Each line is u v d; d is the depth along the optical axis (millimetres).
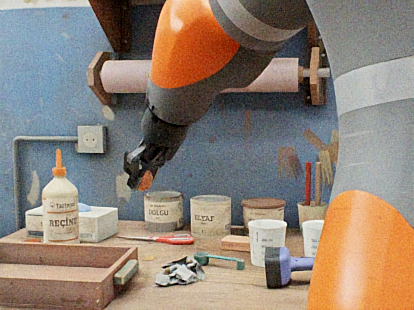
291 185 1819
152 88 927
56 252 1406
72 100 1941
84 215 1649
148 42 1863
